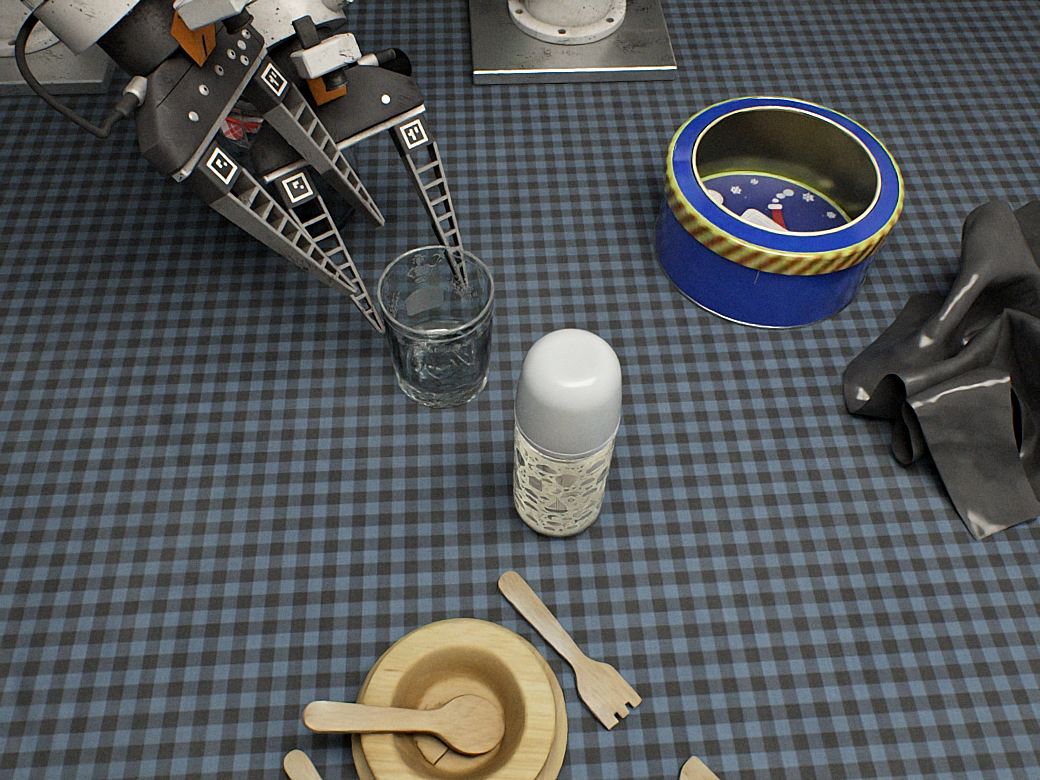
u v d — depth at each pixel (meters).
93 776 0.535
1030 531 0.641
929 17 0.995
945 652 0.590
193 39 0.495
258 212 0.551
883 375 0.688
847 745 0.555
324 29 0.613
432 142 0.660
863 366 0.701
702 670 0.580
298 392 0.695
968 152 0.869
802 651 0.588
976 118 0.898
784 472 0.664
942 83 0.929
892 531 0.639
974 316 0.723
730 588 0.612
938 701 0.572
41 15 0.475
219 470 0.654
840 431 0.686
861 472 0.666
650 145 0.865
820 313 0.735
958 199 0.832
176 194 0.813
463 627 0.556
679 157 0.726
